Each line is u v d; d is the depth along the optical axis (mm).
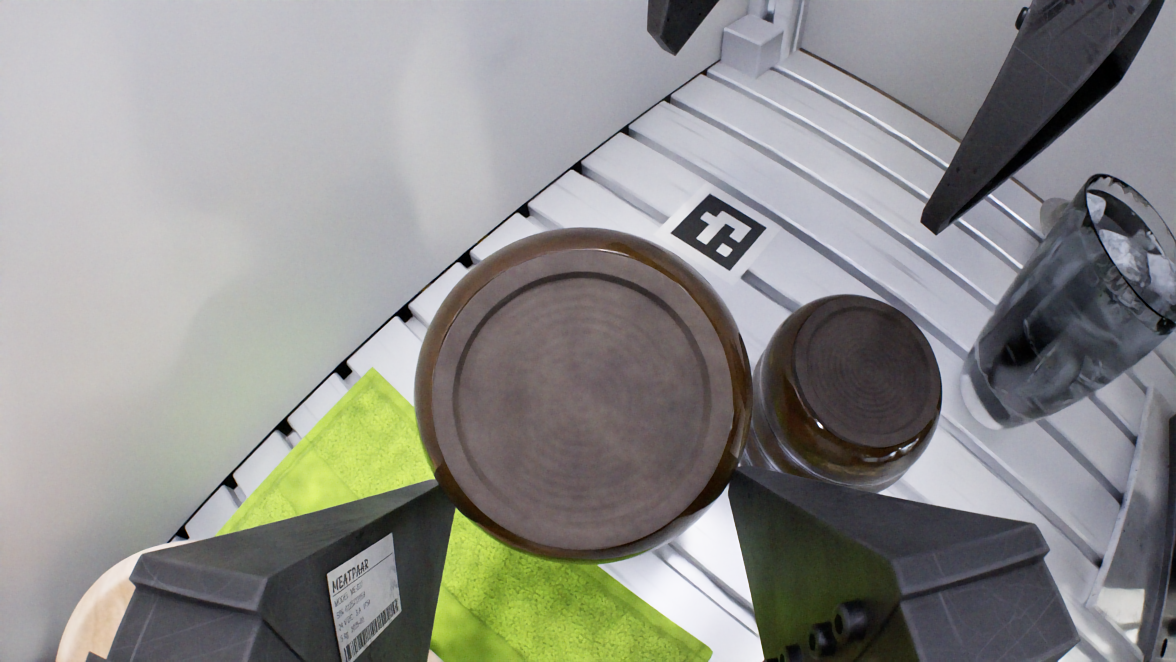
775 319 308
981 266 318
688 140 379
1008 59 72
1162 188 237
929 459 262
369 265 284
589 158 375
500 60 263
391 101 230
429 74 236
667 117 392
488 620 238
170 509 250
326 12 175
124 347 183
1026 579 51
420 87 237
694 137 381
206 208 186
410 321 336
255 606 55
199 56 146
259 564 63
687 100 402
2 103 87
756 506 120
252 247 217
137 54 125
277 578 60
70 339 157
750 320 309
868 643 60
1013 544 54
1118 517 222
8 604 154
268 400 277
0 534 145
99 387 179
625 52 333
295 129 199
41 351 145
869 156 368
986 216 339
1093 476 250
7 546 150
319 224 241
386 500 115
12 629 157
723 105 397
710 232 339
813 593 81
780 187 355
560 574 247
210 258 201
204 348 223
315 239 244
